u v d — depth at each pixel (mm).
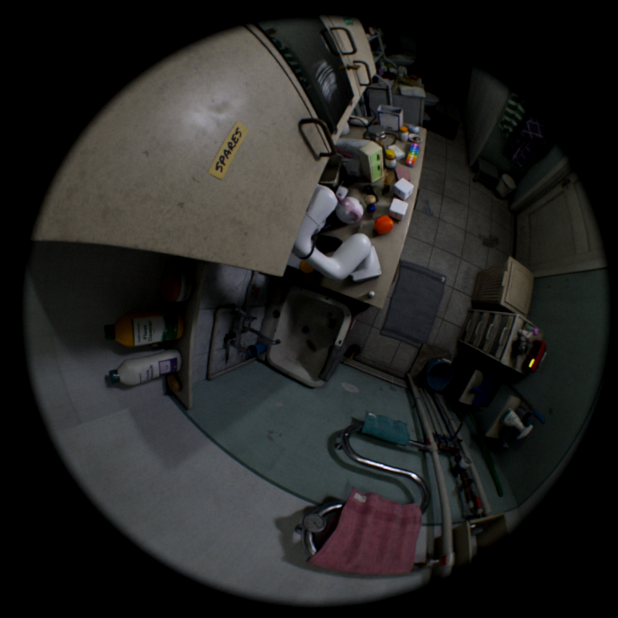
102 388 241
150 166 70
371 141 509
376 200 709
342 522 227
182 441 375
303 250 417
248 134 134
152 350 435
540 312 586
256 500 297
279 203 251
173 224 122
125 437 238
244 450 463
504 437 446
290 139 192
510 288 741
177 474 257
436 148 1204
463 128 966
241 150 142
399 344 1541
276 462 462
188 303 431
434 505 301
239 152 142
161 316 369
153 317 345
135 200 76
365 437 702
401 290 1504
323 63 99
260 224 236
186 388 472
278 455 494
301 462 492
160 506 128
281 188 237
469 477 404
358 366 1510
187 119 67
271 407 735
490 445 611
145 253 331
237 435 514
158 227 109
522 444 308
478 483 304
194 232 149
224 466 370
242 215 198
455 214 1267
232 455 423
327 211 376
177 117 57
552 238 446
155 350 447
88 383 189
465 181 1161
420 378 1444
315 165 281
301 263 701
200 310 594
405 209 627
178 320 422
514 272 718
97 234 55
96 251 184
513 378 717
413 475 408
